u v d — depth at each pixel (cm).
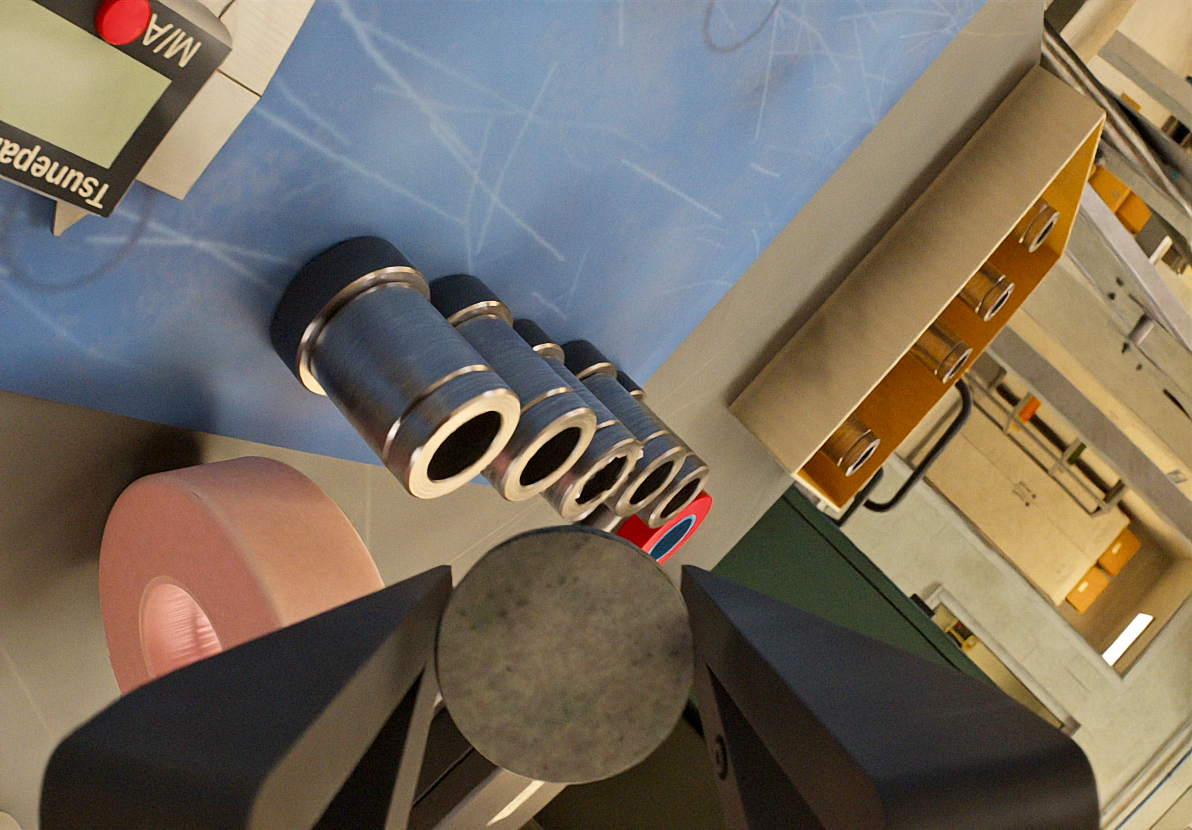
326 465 22.4
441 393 15.9
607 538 12.1
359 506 24.9
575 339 26.6
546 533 12.1
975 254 38.9
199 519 15.4
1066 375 629.0
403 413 15.9
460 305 19.8
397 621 11.3
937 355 49.9
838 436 47.3
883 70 28.2
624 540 12.3
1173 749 423.7
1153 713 431.3
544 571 12.0
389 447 16.2
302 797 7.8
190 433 17.9
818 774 8.3
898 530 495.7
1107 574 826.2
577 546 12.1
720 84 22.4
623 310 27.4
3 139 9.0
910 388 58.0
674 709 12.0
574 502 22.6
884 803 6.9
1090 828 6.7
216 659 9.4
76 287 13.2
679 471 28.1
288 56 13.3
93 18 8.9
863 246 39.5
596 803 100.4
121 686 18.2
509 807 51.8
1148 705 433.1
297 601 15.0
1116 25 113.9
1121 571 821.5
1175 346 109.7
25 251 12.0
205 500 15.4
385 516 26.3
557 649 11.8
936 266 39.4
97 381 14.9
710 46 20.9
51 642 18.8
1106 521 789.8
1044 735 7.5
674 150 23.2
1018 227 43.0
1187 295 455.7
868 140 31.8
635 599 12.1
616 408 25.6
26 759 20.9
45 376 13.9
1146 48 478.6
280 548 15.4
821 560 110.5
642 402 29.8
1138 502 748.9
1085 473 848.0
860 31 25.3
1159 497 216.0
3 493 14.9
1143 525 805.9
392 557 28.5
